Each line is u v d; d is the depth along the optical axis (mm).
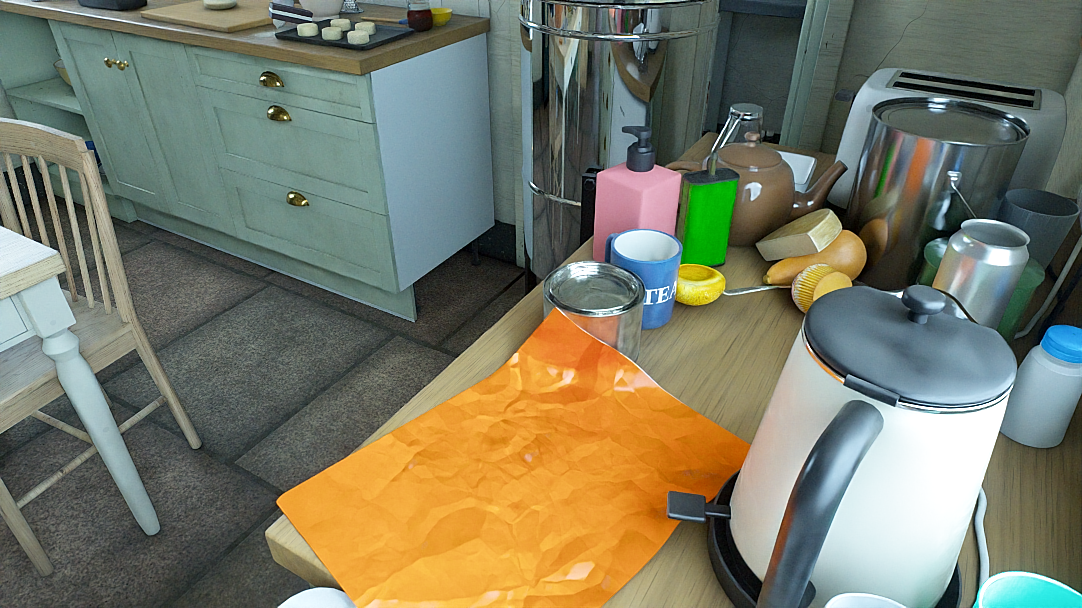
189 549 1614
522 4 1489
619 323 686
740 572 509
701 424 659
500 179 2549
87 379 1378
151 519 1620
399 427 657
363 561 533
